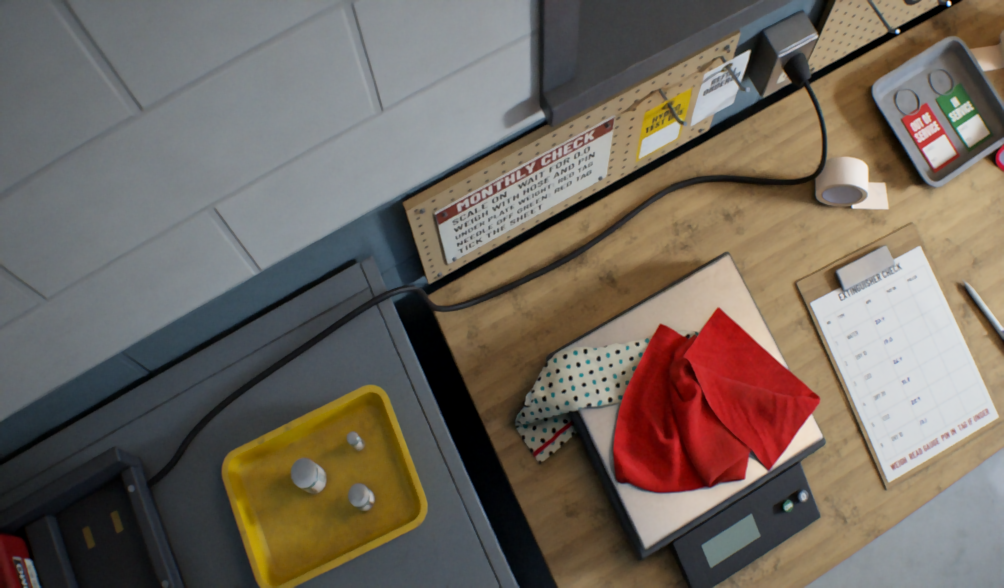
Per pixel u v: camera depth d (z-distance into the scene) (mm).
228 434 1263
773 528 1406
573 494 1455
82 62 734
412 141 1140
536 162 1320
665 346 1430
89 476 1165
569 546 1434
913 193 1573
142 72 785
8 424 1189
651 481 1382
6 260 895
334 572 1215
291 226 1159
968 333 1509
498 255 1624
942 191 1574
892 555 2287
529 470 1465
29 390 1144
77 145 815
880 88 1607
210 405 1273
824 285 1530
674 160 1593
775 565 1421
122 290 1069
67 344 1102
